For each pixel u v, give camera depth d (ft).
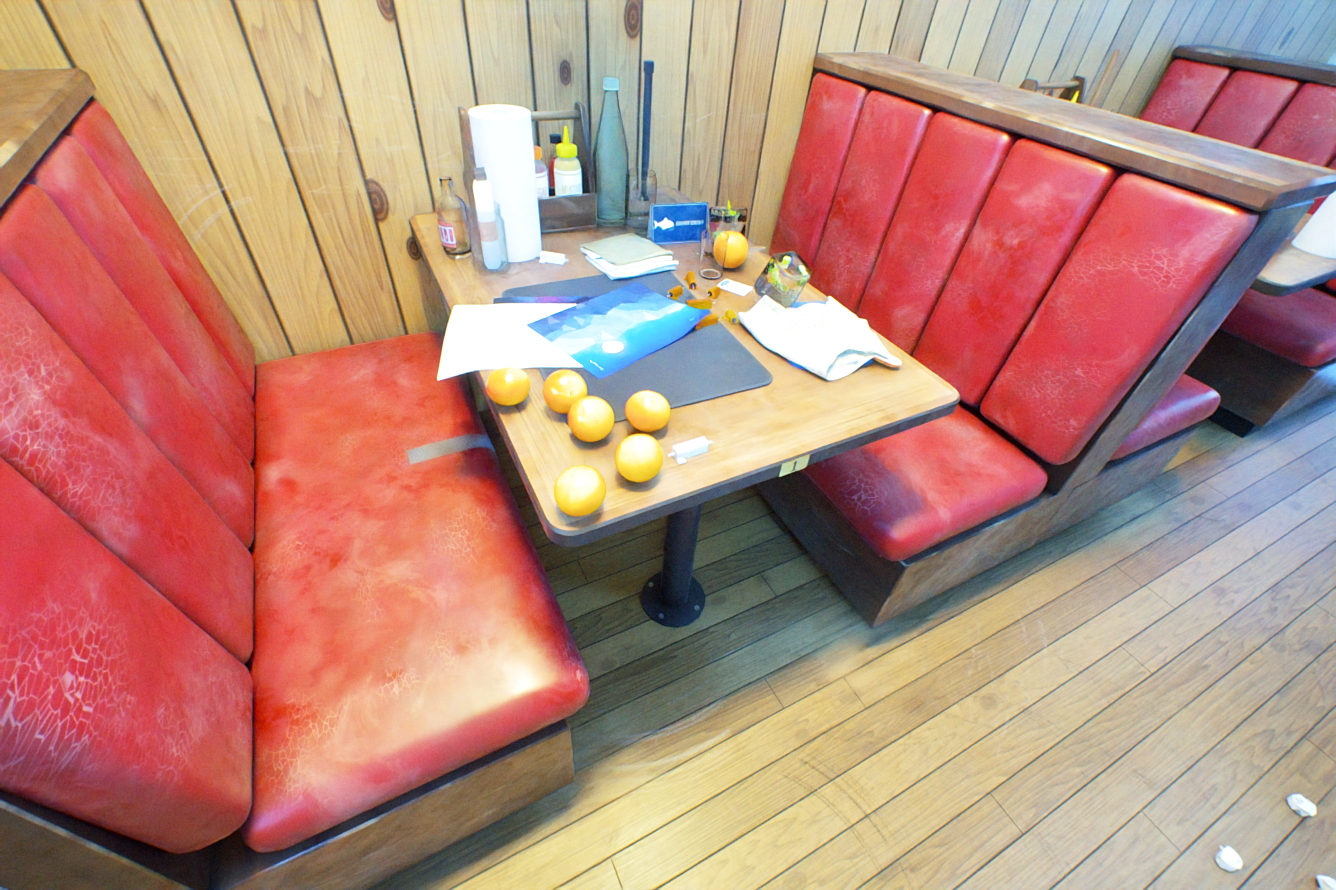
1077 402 3.963
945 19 5.827
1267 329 6.373
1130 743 4.282
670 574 4.568
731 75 5.180
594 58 4.590
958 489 4.072
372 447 4.048
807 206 5.836
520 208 3.907
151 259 3.287
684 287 3.970
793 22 5.140
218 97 3.732
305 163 4.156
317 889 2.870
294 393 4.426
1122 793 4.023
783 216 6.175
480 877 3.471
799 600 5.037
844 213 5.434
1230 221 3.119
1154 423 4.832
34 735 1.563
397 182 4.497
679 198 5.285
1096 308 3.750
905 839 3.743
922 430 4.520
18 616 1.573
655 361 3.282
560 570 5.127
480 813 3.218
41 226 2.340
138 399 2.603
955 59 6.186
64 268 2.394
